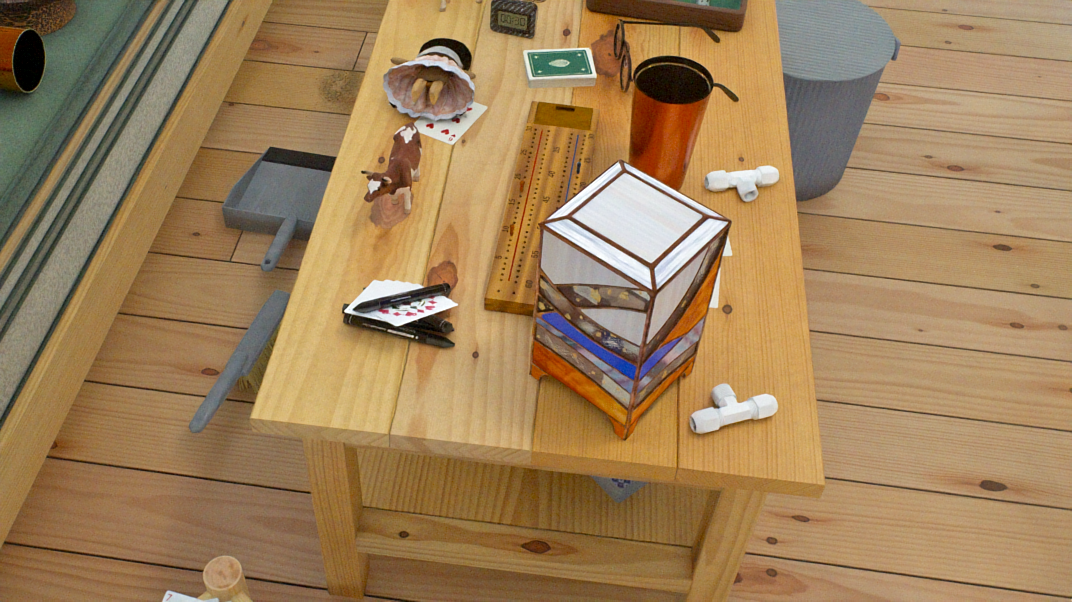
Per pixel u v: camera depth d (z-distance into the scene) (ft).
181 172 5.836
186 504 4.887
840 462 5.089
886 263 5.979
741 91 4.722
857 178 6.455
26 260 4.384
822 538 4.816
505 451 3.462
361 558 4.431
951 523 4.876
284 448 5.098
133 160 5.314
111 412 5.225
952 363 5.504
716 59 4.880
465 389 3.600
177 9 5.633
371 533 4.255
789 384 3.634
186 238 6.034
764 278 3.964
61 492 4.920
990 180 6.460
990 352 5.569
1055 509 4.933
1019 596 4.640
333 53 7.235
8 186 4.219
